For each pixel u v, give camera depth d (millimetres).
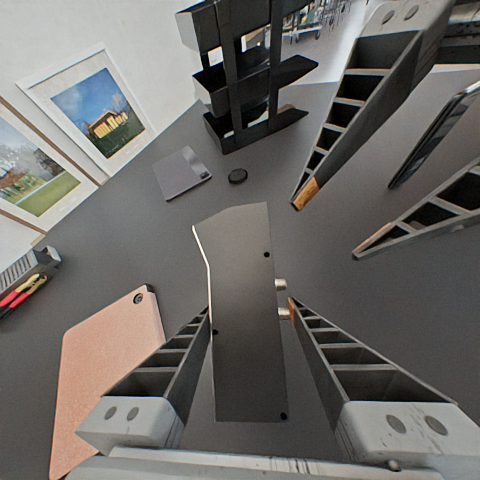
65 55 533
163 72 786
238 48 447
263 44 1541
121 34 620
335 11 3540
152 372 78
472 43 64
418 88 418
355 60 87
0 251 583
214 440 183
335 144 87
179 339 102
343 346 75
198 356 99
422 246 233
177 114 926
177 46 792
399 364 180
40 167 546
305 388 187
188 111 698
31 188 547
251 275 124
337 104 89
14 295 330
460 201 64
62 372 241
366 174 319
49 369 268
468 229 231
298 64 358
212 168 447
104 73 604
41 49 493
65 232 454
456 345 177
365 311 211
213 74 468
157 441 56
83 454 188
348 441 53
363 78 80
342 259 250
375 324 202
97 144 653
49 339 296
